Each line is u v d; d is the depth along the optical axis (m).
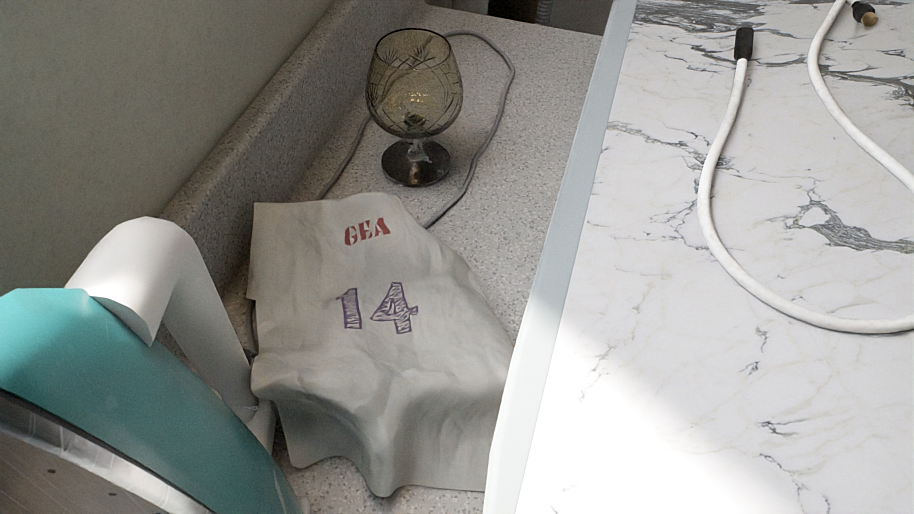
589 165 0.471
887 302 0.397
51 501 0.210
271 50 0.532
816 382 0.361
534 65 0.733
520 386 0.355
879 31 0.595
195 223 0.446
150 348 0.253
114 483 0.202
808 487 0.323
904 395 0.357
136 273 0.254
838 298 0.398
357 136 0.639
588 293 0.396
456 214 0.582
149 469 0.222
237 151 0.481
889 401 0.354
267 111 0.511
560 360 0.365
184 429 0.247
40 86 0.326
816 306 0.394
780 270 0.411
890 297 0.400
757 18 0.606
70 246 0.371
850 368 0.367
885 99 0.530
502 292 0.527
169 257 0.275
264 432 0.416
